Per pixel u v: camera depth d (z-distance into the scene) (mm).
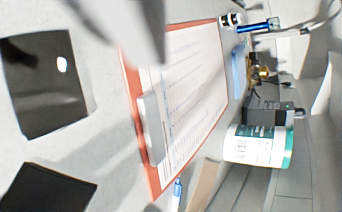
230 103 401
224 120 360
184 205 219
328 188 152
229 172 386
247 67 573
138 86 174
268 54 1213
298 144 319
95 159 134
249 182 327
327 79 442
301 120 424
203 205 267
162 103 196
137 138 168
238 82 430
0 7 103
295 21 1012
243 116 489
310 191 156
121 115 160
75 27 141
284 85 812
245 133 326
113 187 140
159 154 169
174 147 204
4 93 98
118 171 147
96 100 145
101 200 128
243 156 302
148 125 163
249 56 669
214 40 340
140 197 160
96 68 150
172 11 245
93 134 137
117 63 166
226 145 341
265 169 347
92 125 138
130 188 153
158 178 178
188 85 242
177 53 231
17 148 96
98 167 134
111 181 140
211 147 298
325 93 444
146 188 168
